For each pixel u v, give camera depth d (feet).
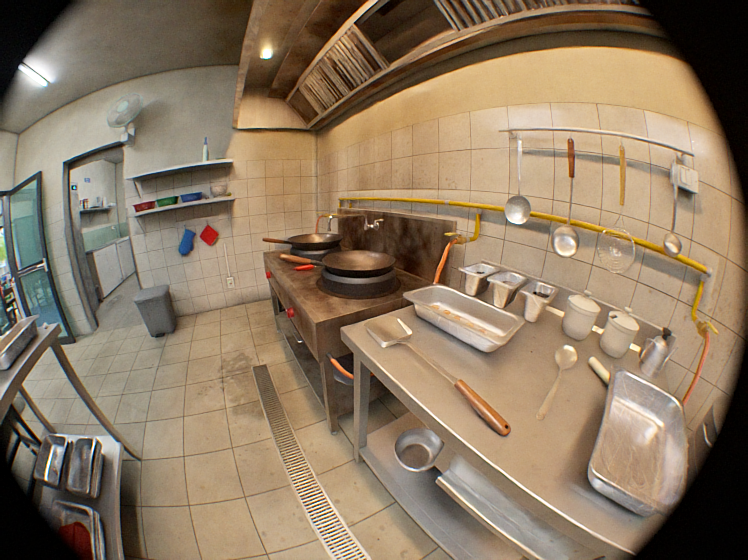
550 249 2.142
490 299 2.442
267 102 5.946
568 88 1.217
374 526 1.734
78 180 5.515
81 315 4.209
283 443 3.046
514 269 2.513
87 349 3.770
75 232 4.554
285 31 2.932
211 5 1.796
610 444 0.453
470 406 1.080
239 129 6.025
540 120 1.756
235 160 6.351
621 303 1.329
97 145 3.243
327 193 7.447
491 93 2.173
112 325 5.421
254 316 7.182
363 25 2.930
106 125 3.179
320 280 3.793
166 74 3.733
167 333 5.679
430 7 2.055
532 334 1.681
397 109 3.866
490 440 0.833
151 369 4.055
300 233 8.402
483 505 0.739
